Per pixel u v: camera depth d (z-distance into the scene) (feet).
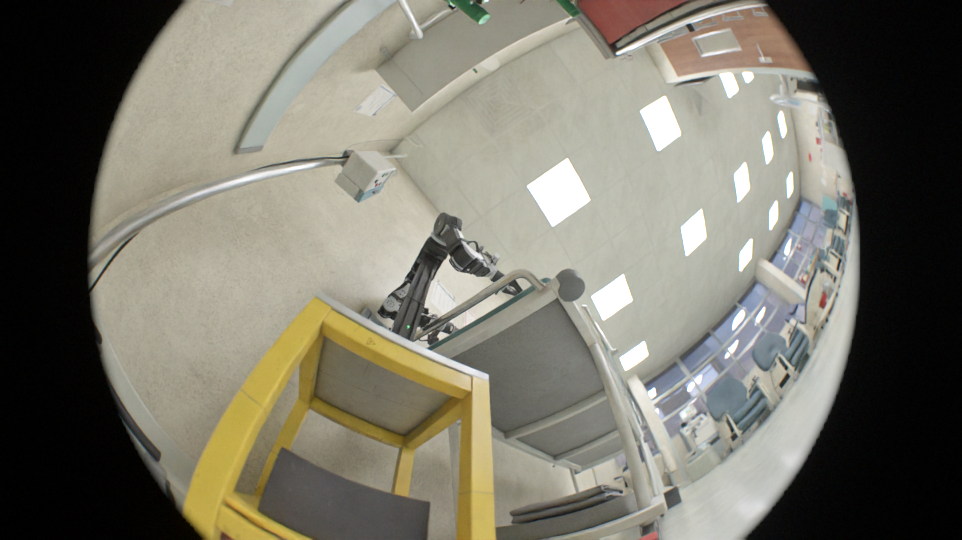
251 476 0.625
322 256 2.751
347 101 2.896
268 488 0.319
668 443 7.724
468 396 1.111
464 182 8.222
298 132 2.538
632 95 6.520
